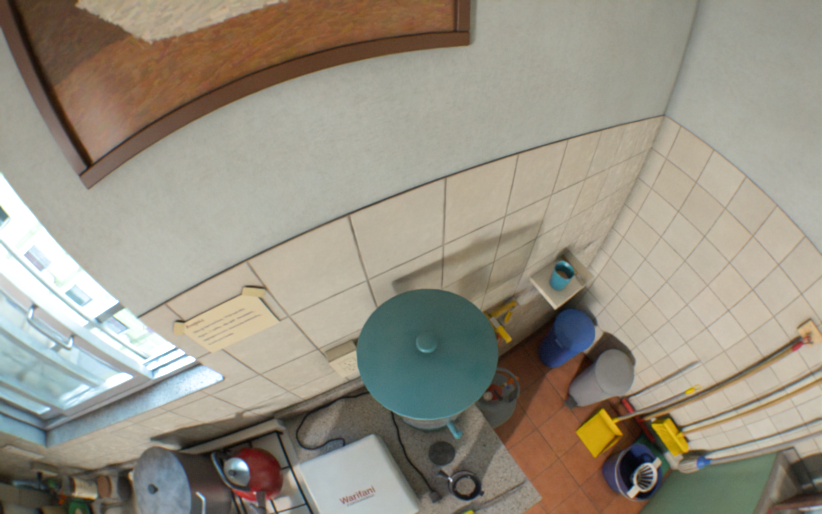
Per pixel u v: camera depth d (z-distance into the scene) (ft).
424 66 0.906
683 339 2.998
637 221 3.335
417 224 1.483
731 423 2.099
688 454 2.922
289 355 1.699
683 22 1.311
